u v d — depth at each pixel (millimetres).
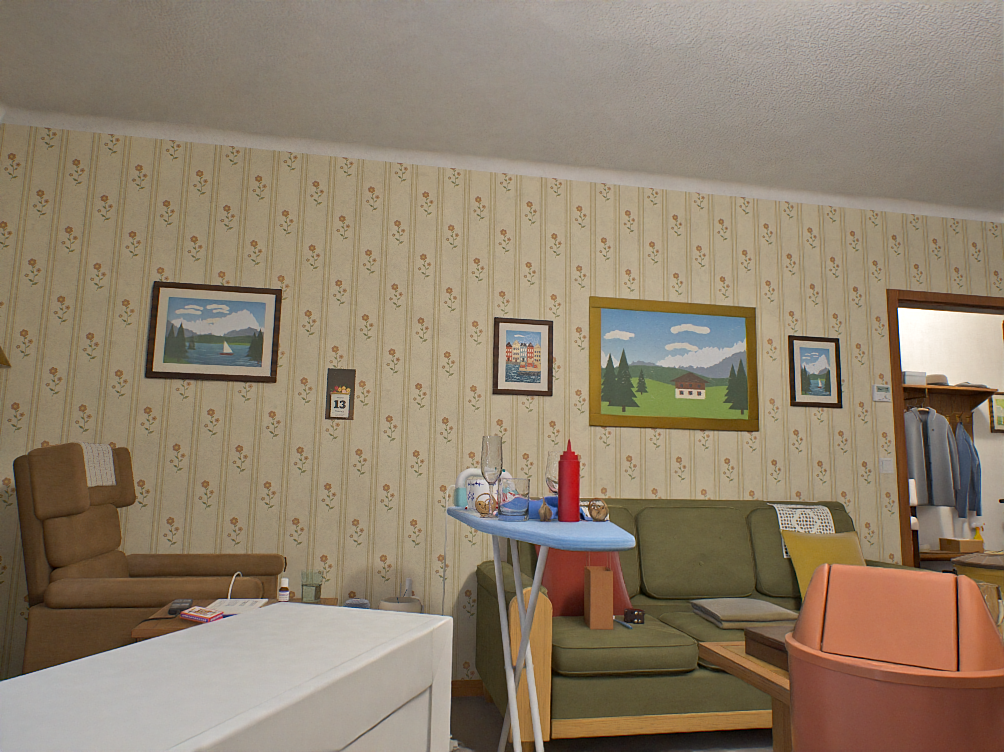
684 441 3592
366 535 3236
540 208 3614
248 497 3162
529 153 3497
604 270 3635
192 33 2581
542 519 1776
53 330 3102
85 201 3200
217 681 835
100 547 2609
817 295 3852
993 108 2987
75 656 2206
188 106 3107
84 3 2425
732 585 3251
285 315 3300
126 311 3170
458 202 3535
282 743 753
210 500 3130
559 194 3644
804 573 3204
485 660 2955
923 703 1007
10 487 2988
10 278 3098
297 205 3380
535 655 2462
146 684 818
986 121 3096
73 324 3121
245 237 3313
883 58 2648
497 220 3561
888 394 3826
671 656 2550
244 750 694
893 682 1022
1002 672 1021
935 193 3883
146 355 3161
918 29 2474
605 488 3480
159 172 3279
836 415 3776
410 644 1065
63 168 3201
